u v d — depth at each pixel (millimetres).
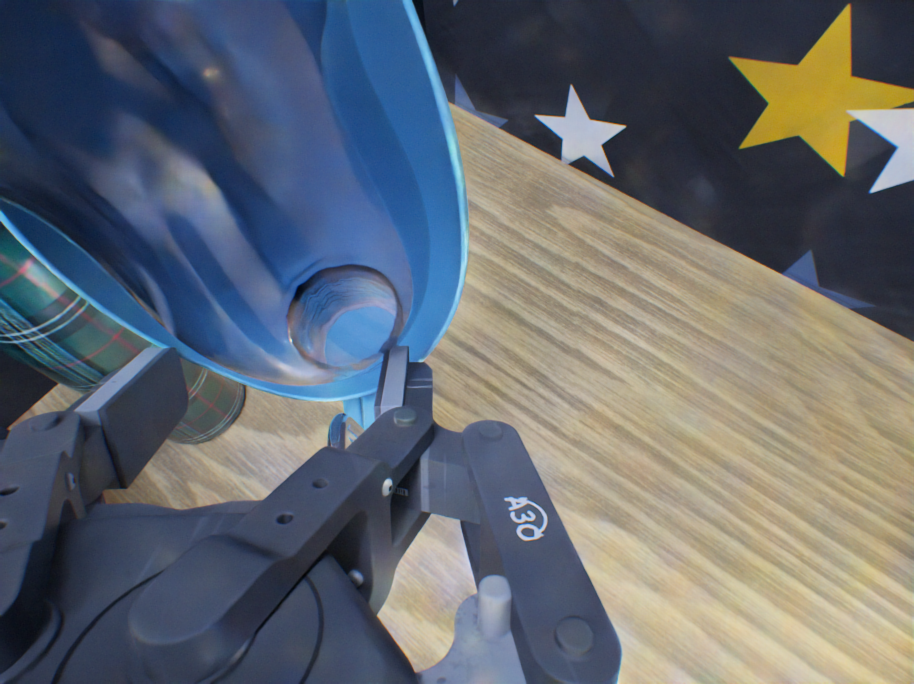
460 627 81
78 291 128
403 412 119
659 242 475
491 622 79
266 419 419
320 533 83
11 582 70
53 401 433
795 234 419
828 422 401
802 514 374
